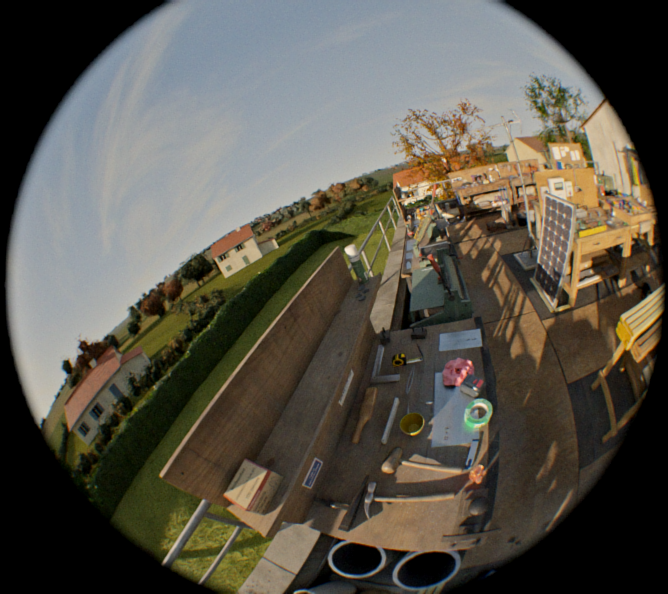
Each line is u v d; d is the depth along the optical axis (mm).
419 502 421
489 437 516
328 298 993
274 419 565
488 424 567
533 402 961
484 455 463
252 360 564
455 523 266
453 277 1386
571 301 1285
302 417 560
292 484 346
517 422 931
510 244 2958
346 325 908
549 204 1392
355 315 947
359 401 999
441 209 5178
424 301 1418
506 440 873
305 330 804
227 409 444
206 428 371
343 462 709
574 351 960
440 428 676
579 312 1169
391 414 825
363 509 469
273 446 484
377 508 457
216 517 392
